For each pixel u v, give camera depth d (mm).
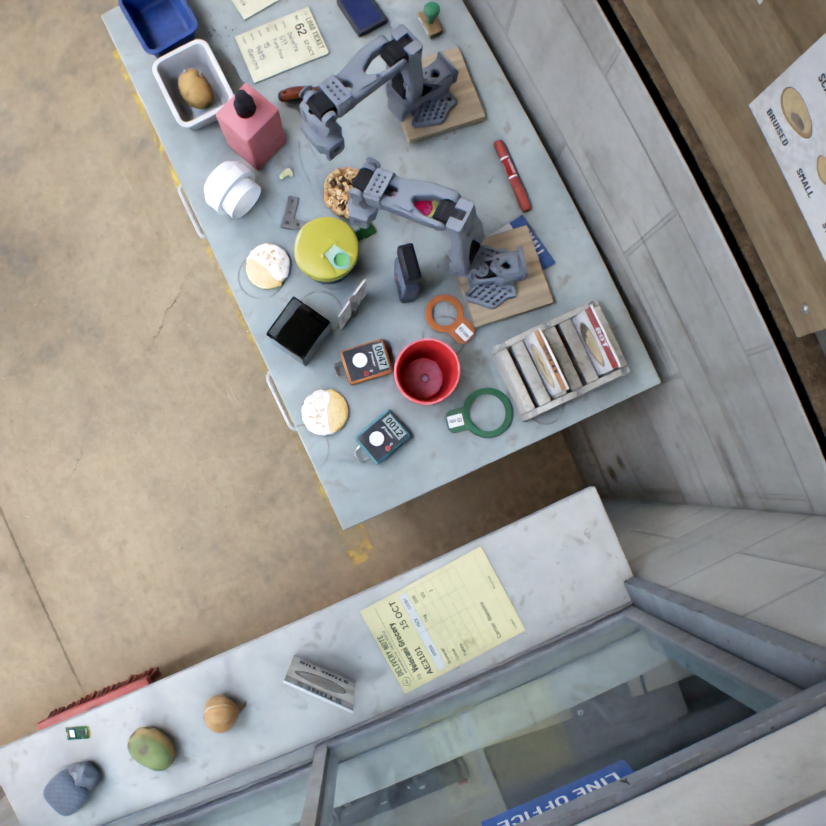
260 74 1295
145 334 2212
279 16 1293
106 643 2250
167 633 2229
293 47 1288
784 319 894
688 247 993
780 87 660
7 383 2262
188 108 1313
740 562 937
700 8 711
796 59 624
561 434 2091
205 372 2196
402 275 1179
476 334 1273
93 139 2214
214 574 2209
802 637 652
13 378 2260
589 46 980
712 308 1006
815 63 605
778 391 932
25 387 2256
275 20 1290
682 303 1085
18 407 2260
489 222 1265
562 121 1179
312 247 1206
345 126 1286
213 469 2201
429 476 1288
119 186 2209
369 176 1063
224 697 1136
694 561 1040
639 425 1484
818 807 404
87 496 2244
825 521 916
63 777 1153
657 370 1283
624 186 1088
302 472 2174
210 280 2187
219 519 2203
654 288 1152
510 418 1265
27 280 2247
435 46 1265
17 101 2238
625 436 1593
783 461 993
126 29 1324
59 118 2224
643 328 1262
